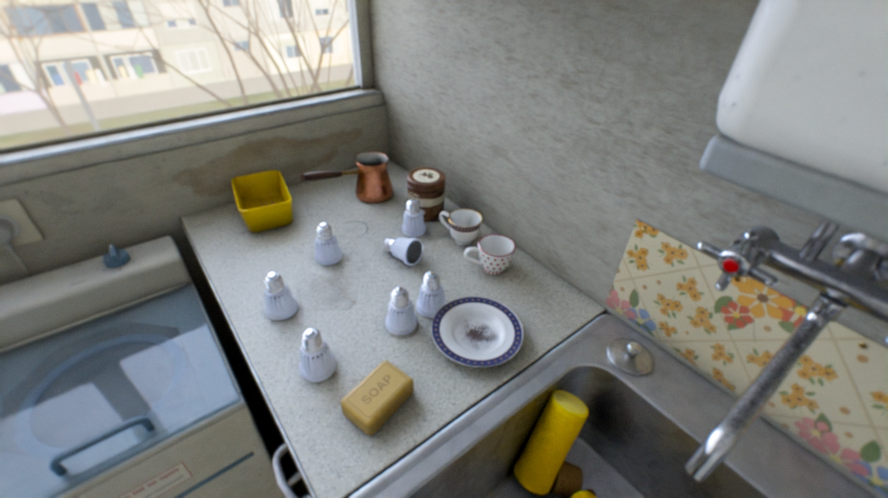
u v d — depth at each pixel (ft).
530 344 2.104
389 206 3.081
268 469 2.479
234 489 2.377
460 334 2.111
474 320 2.189
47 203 2.402
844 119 0.828
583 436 2.292
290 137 3.091
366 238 2.760
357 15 3.123
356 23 3.153
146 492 1.982
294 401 1.811
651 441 1.941
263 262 2.532
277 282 2.080
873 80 0.778
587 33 1.853
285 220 2.799
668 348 2.101
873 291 1.165
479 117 2.607
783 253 1.301
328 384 1.883
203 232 2.750
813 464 1.676
